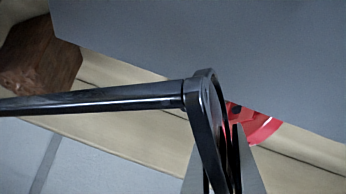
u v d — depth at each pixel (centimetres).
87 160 47.7
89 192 46.5
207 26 20.2
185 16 20.0
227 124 17.8
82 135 46.3
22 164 46.1
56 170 46.6
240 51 21.4
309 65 20.3
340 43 17.8
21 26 37.3
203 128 12.6
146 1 19.8
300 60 20.2
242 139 16.0
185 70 25.6
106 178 47.4
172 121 48.7
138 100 12.6
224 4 18.1
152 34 22.7
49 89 34.6
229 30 19.9
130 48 25.2
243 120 34.4
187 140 48.2
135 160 46.6
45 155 47.0
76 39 26.5
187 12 19.6
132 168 48.3
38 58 30.6
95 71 44.4
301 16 17.0
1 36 43.8
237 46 21.0
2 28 41.6
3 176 45.2
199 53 23.0
